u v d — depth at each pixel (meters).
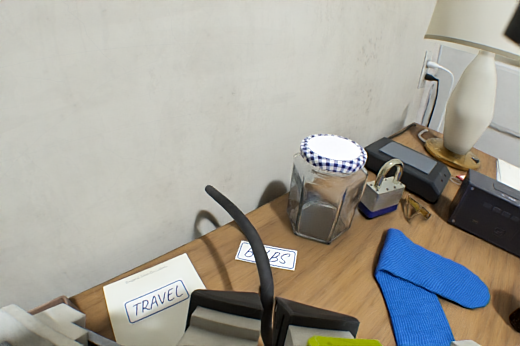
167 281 0.203
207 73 0.205
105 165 0.181
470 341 0.060
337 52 0.304
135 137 0.189
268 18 0.215
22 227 0.148
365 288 0.201
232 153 0.269
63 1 0.108
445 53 0.565
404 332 0.157
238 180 0.295
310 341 0.056
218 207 0.293
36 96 0.124
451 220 0.265
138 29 0.150
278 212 0.292
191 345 0.056
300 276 0.216
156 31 0.159
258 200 0.339
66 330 0.055
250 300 0.087
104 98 0.158
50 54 0.119
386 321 0.171
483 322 0.152
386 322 0.170
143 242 0.241
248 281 0.210
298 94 0.293
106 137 0.172
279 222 0.277
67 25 0.118
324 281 0.210
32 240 0.157
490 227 0.227
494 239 0.226
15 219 0.142
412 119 0.687
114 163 0.186
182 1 0.159
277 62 0.249
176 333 0.162
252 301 0.085
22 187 0.139
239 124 0.256
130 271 0.210
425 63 0.559
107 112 0.164
